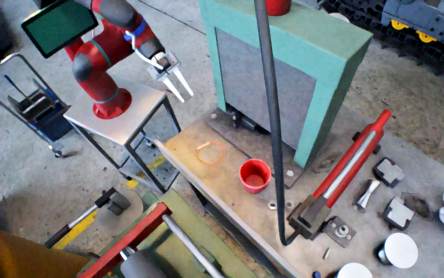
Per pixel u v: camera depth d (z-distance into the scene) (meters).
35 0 0.740
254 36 0.620
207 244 0.914
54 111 1.907
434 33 2.059
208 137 1.036
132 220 1.069
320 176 0.896
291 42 0.546
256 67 0.713
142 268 0.646
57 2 0.793
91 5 0.705
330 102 0.588
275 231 0.805
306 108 0.669
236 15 0.617
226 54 0.781
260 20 0.300
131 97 1.257
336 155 0.936
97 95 1.102
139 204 1.108
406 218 0.755
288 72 0.630
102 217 1.086
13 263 0.806
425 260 0.698
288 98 0.698
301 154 0.835
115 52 0.959
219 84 0.939
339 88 0.573
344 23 0.542
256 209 0.851
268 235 0.800
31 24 0.766
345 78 0.544
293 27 0.546
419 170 0.867
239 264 0.866
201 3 0.685
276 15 0.573
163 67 0.850
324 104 0.604
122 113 1.209
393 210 0.775
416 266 0.693
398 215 0.764
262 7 0.297
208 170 0.950
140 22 0.795
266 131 0.970
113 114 1.201
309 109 0.657
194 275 0.858
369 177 0.874
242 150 0.959
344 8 2.680
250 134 0.995
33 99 1.839
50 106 1.847
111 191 0.982
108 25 0.944
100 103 1.154
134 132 1.151
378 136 0.876
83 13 0.885
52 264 1.052
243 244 1.440
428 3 1.980
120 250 0.689
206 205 1.591
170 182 1.678
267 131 0.970
